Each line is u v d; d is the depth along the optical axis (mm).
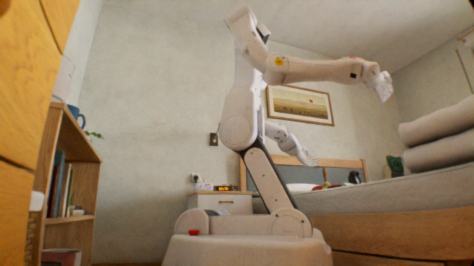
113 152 1904
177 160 2067
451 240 595
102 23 2208
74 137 1011
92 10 1949
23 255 272
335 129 2840
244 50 858
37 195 535
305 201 1327
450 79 2730
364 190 968
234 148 924
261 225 798
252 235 798
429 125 769
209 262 684
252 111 936
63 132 943
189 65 2402
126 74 2141
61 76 873
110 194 1803
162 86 2230
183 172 2054
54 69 347
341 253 998
